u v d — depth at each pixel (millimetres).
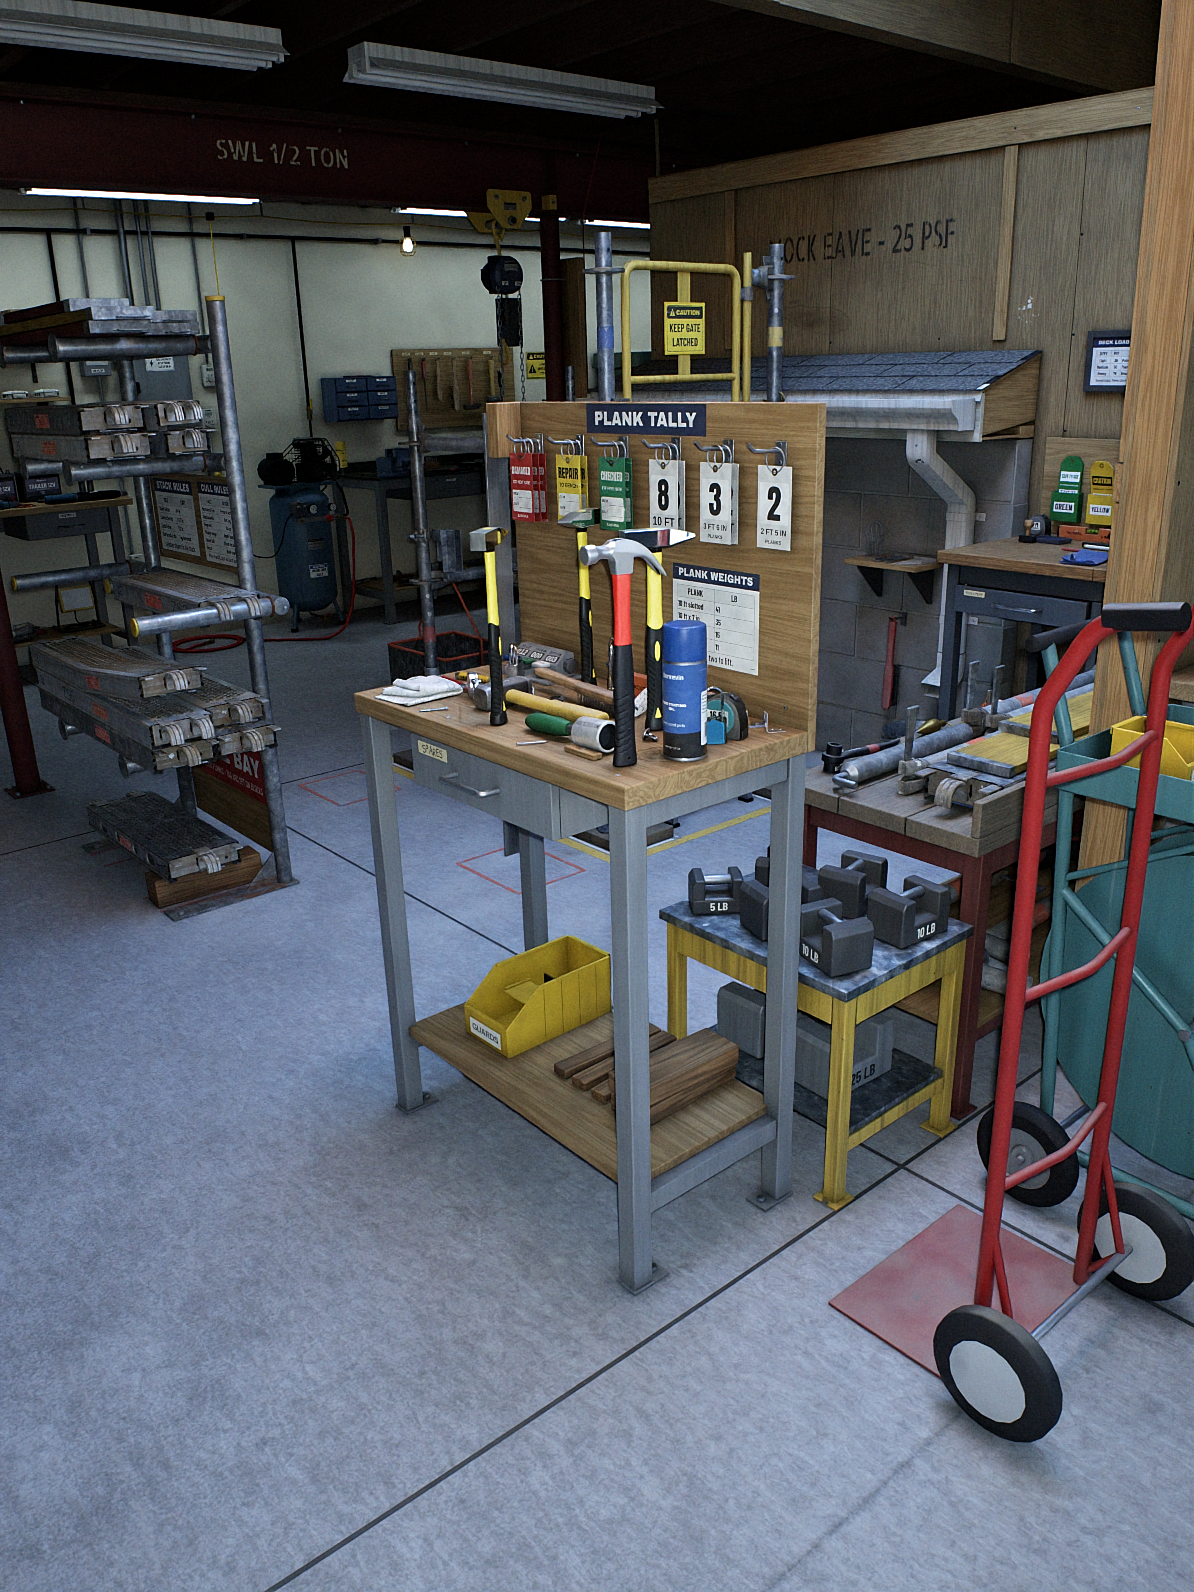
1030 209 3702
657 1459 1694
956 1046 2414
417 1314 1975
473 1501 1636
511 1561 1548
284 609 3256
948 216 3918
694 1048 2214
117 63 3842
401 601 8187
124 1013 2949
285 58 3805
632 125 5441
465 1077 2645
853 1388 1803
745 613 1965
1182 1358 1830
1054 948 2077
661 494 2002
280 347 7198
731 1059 2216
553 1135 2122
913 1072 2352
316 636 7184
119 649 4069
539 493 2248
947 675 3699
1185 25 1926
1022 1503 1603
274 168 4607
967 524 3983
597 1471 1677
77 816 4310
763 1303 1977
